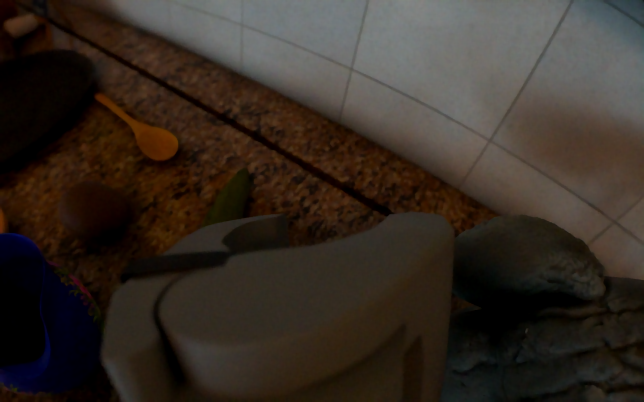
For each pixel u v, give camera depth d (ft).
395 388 0.181
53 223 0.924
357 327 0.182
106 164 1.134
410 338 0.236
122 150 1.195
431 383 0.302
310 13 1.234
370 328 0.190
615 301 0.336
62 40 1.727
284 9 1.281
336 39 1.257
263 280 0.227
